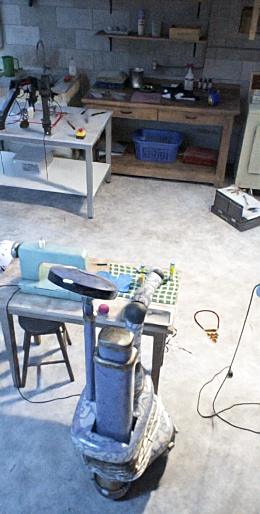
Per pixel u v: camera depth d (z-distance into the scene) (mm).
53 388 2895
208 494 2393
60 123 4396
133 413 2175
